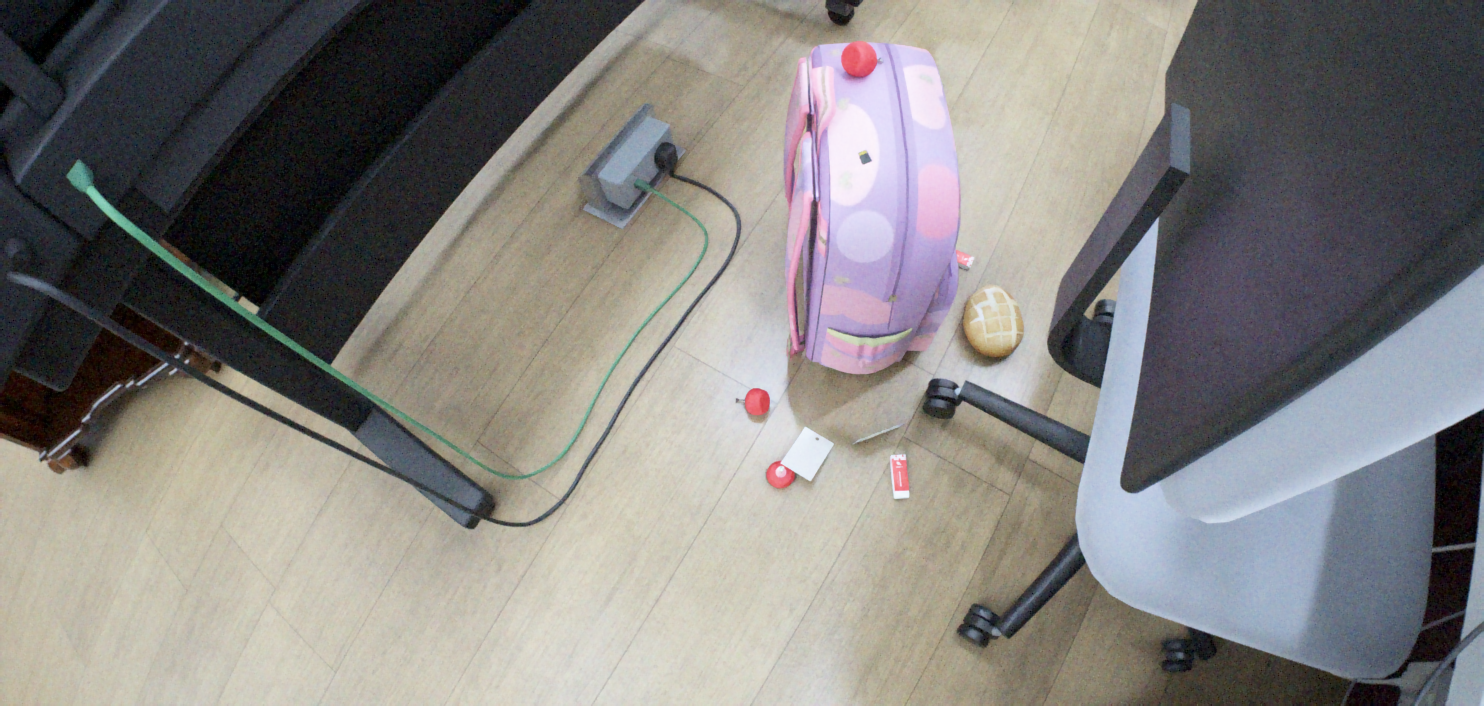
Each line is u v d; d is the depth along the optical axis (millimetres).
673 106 1196
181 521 926
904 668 843
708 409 983
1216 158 317
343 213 709
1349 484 458
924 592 880
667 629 872
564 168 1152
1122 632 842
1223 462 265
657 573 900
